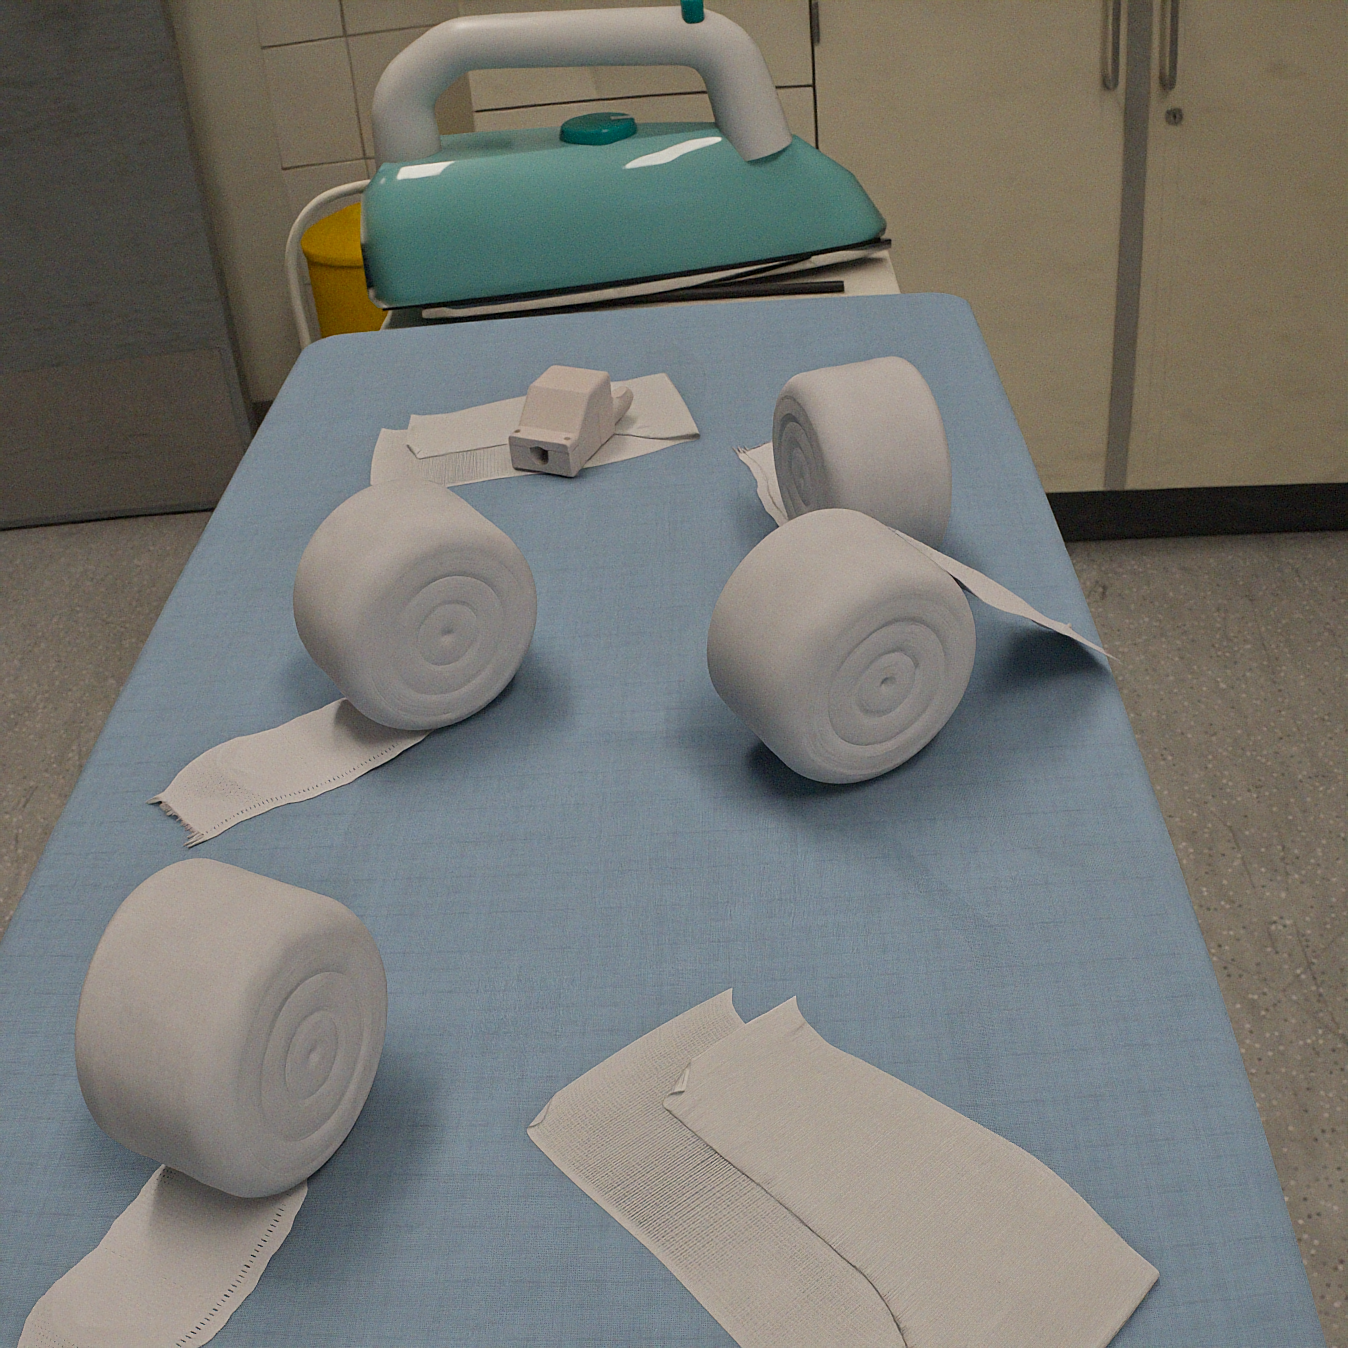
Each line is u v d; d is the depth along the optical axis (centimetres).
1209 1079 33.4
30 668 212.8
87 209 216.2
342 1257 31.5
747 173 76.4
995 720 45.0
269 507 60.0
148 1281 31.0
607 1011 37.0
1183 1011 35.1
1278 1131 130.6
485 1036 36.6
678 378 66.5
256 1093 29.9
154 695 49.8
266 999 29.9
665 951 38.5
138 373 232.1
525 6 168.4
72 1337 29.4
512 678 48.9
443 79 74.4
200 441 239.2
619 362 68.4
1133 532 215.4
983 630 48.9
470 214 75.1
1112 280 186.2
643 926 39.3
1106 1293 28.9
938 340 67.9
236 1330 30.0
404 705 45.0
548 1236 31.7
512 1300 30.4
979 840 40.8
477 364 69.7
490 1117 34.5
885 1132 33.2
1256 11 164.8
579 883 40.8
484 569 44.5
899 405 48.4
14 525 248.8
